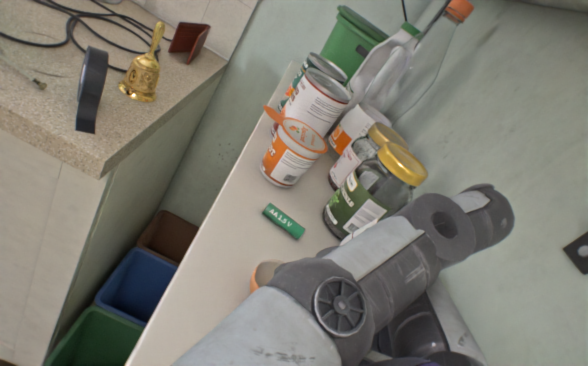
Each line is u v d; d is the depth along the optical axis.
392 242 0.126
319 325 0.099
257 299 0.107
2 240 0.644
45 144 0.464
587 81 0.297
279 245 0.352
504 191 0.317
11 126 0.456
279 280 0.113
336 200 0.411
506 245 0.284
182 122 0.832
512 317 0.248
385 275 0.117
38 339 0.789
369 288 0.113
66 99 0.514
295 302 0.102
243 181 0.401
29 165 0.545
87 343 0.943
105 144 0.488
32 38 0.580
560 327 0.217
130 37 0.773
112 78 0.617
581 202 0.246
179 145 0.978
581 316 0.210
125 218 0.820
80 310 0.933
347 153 0.486
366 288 0.113
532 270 0.253
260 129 0.522
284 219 0.367
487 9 0.546
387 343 0.189
